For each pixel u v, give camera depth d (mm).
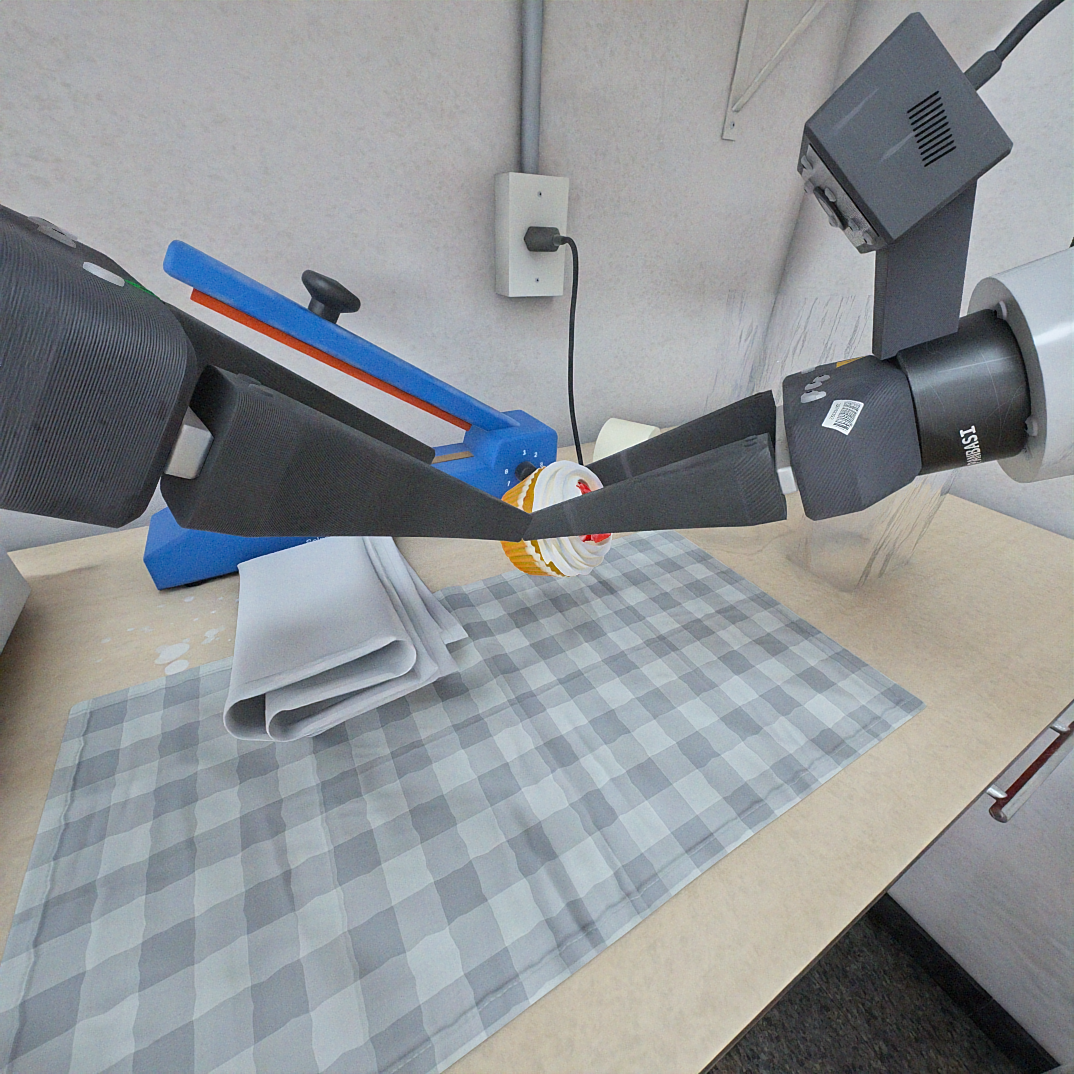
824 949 225
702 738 315
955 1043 809
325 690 260
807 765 302
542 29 475
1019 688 362
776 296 836
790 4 604
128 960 212
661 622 408
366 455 116
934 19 584
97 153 386
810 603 439
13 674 341
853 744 316
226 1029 195
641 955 220
